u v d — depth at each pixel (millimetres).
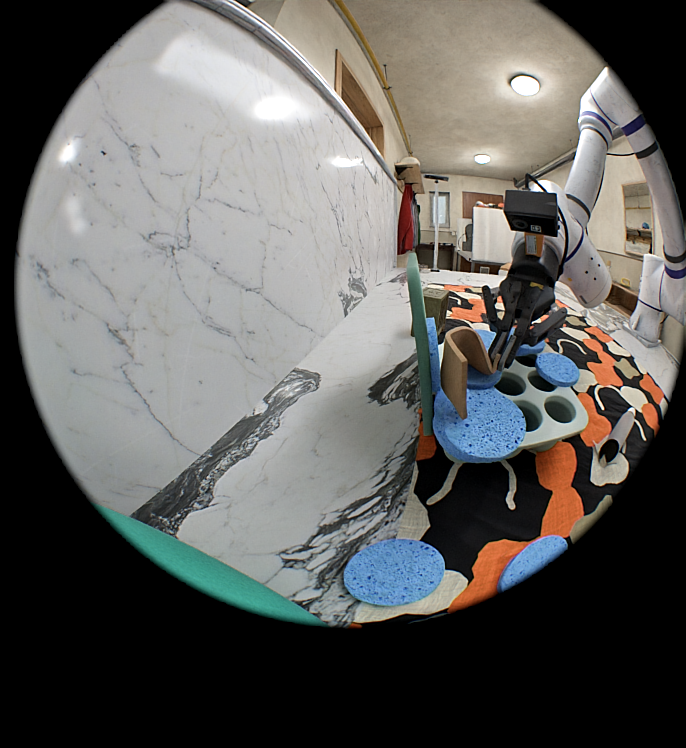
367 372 349
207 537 52
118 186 77
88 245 61
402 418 243
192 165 144
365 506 124
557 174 1902
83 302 59
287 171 292
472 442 111
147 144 90
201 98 120
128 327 102
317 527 99
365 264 748
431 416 180
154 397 117
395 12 458
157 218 123
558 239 185
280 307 315
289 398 281
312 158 353
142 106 64
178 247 150
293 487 142
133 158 82
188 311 166
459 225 3668
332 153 426
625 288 664
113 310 88
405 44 785
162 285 137
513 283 213
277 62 192
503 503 87
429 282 993
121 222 89
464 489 123
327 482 153
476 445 107
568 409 123
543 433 106
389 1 358
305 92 283
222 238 201
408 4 360
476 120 1724
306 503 125
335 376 339
